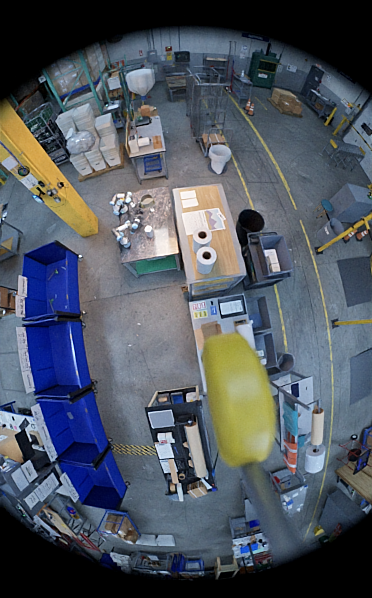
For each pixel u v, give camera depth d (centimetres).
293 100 372.9
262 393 26.4
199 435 230.1
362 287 345.8
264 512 14.2
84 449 264.0
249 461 25.9
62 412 288.3
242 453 24.5
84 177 373.0
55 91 200.2
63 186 212.7
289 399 214.1
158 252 262.4
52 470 204.0
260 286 333.1
